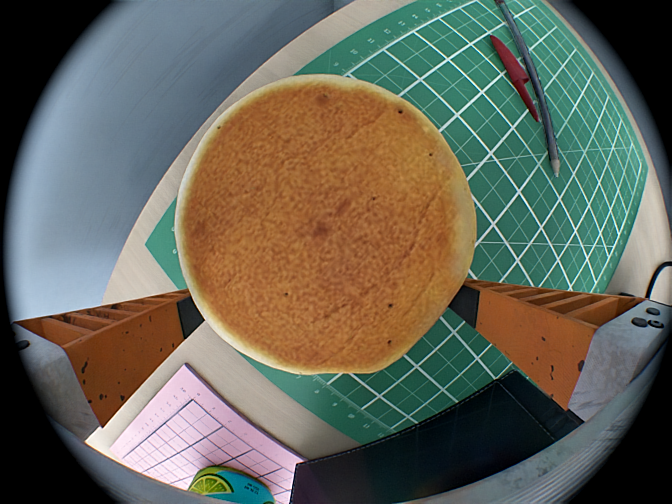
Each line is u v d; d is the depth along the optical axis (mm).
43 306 196
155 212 105
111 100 161
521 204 104
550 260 107
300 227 66
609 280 109
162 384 115
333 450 120
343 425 114
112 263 357
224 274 67
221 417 114
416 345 110
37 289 174
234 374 114
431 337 109
